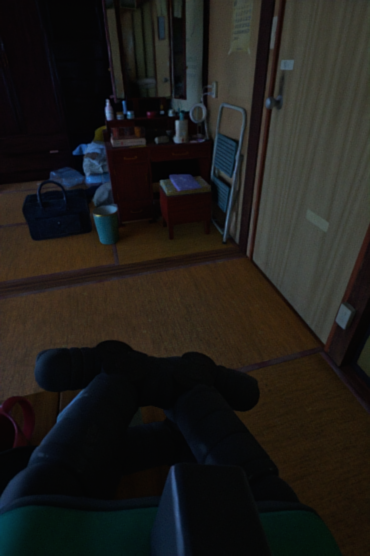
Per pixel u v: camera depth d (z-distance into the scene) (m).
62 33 2.810
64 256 2.093
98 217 2.086
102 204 2.785
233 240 2.252
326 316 1.369
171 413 0.118
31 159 3.311
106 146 2.169
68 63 2.944
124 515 0.060
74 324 1.552
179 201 2.109
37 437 0.390
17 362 1.354
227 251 2.130
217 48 1.986
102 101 3.202
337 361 1.319
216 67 2.051
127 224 2.494
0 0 2.574
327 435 1.078
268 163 1.629
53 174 3.461
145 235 2.332
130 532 0.057
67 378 0.111
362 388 1.233
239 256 2.069
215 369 0.131
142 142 2.176
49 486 0.067
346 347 1.249
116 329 1.522
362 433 1.082
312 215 1.347
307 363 1.338
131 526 0.058
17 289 1.797
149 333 1.498
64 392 0.444
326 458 1.015
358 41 0.975
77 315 1.607
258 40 1.494
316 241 1.351
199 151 2.272
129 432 0.133
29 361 1.359
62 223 2.228
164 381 0.117
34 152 3.274
